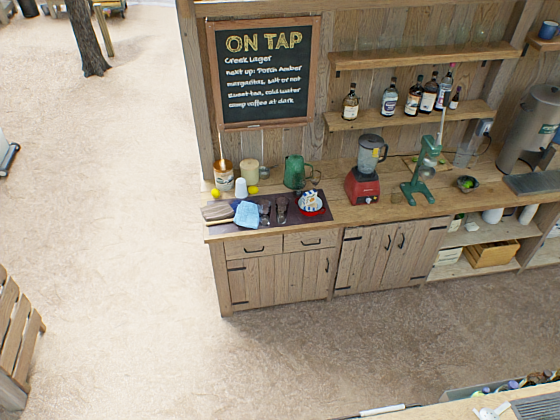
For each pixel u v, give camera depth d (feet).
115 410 8.483
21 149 14.719
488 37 8.191
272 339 9.644
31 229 12.003
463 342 9.649
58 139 15.177
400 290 10.657
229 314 9.970
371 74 8.307
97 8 18.512
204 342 9.570
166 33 22.163
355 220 8.255
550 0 7.866
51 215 12.415
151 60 19.853
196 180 13.637
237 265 8.609
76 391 8.745
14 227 12.051
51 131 15.535
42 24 22.832
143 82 18.304
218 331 9.772
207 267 11.106
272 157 9.341
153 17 23.763
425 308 10.286
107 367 9.121
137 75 18.760
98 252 11.426
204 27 7.114
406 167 9.476
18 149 14.621
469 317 10.121
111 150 14.742
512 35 7.943
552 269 11.200
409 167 9.381
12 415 8.390
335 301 10.398
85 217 12.373
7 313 8.116
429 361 9.310
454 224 9.739
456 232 9.941
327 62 7.961
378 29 7.677
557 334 9.824
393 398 8.722
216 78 7.722
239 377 8.999
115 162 14.259
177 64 19.587
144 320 9.954
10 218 12.306
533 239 10.276
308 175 9.231
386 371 9.134
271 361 9.265
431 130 9.596
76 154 14.552
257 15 7.128
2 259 11.213
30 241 11.679
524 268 10.890
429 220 8.671
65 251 11.437
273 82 8.013
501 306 10.354
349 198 8.579
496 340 9.695
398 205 8.578
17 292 8.578
